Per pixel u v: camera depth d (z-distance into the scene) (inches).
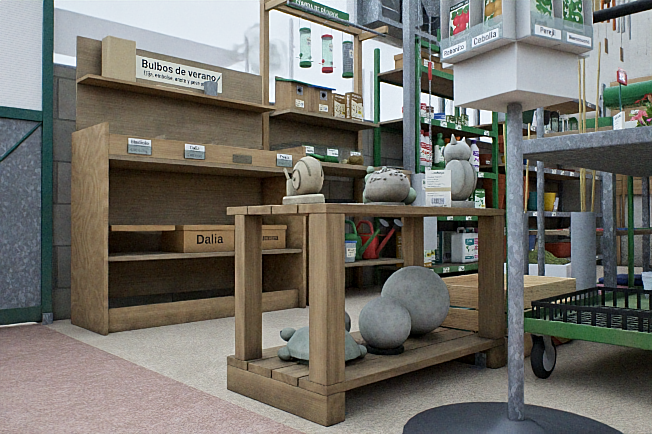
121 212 106.86
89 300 94.27
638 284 114.40
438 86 176.22
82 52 102.17
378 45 173.20
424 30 197.76
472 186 70.66
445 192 66.69
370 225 148.22
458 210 63.74
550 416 49.57
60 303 104.74
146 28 121.25
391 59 177.38
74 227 99.62
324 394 49.58
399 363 57.46
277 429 48.97
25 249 99.12
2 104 96.96
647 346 53.48
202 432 48.26
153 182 111.39
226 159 106.06
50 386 61.85
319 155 126.12
